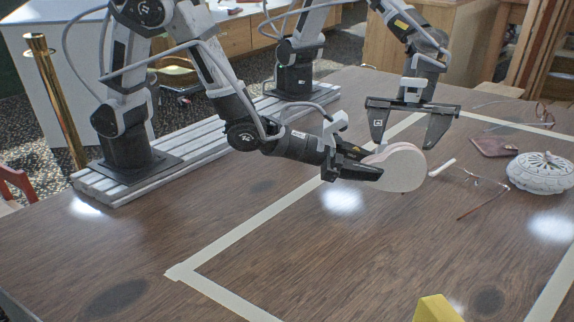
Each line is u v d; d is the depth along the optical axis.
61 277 0.728
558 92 2.633
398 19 0.852
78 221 0.849
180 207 0.880
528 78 2.317
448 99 1.296
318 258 0.755
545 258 0.748
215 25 0.696
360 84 1.404
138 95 0.835
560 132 1.118
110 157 0.928
